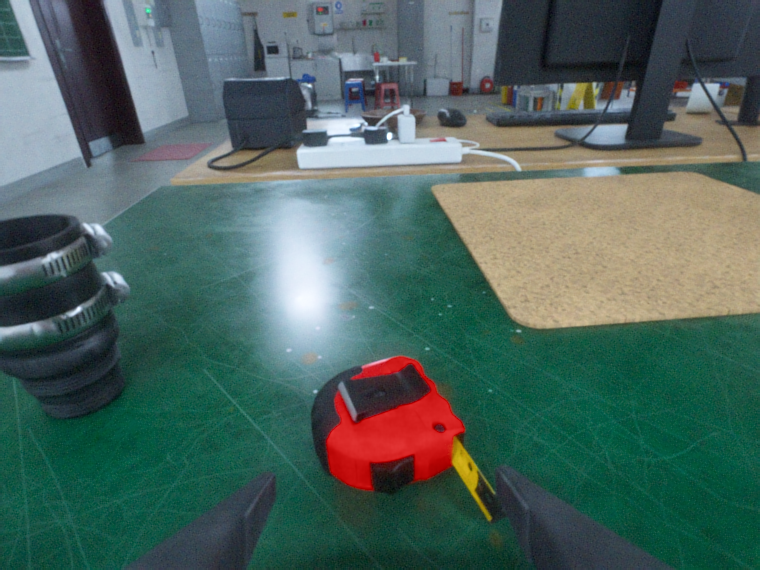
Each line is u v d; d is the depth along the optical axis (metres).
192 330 0.321
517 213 0.509
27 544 0.182
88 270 0.225
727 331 0.299
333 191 0.626
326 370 0.276
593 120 1.066
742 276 0.359
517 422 0.233
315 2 8.802
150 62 5.662
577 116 1.062
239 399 0.255
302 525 0.186
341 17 9.169
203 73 6.539
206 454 0.221
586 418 0.234
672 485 0.197
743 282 0.350
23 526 0.189
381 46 9.341
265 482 0.145
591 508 0.189
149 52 5.607
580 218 0.489
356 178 0.685
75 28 4.478
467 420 0.235
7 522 0.191
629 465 0.207
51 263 0.205
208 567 0.097
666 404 0.241
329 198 0.597
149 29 5.675
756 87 0.965
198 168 0.780
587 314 0.316
